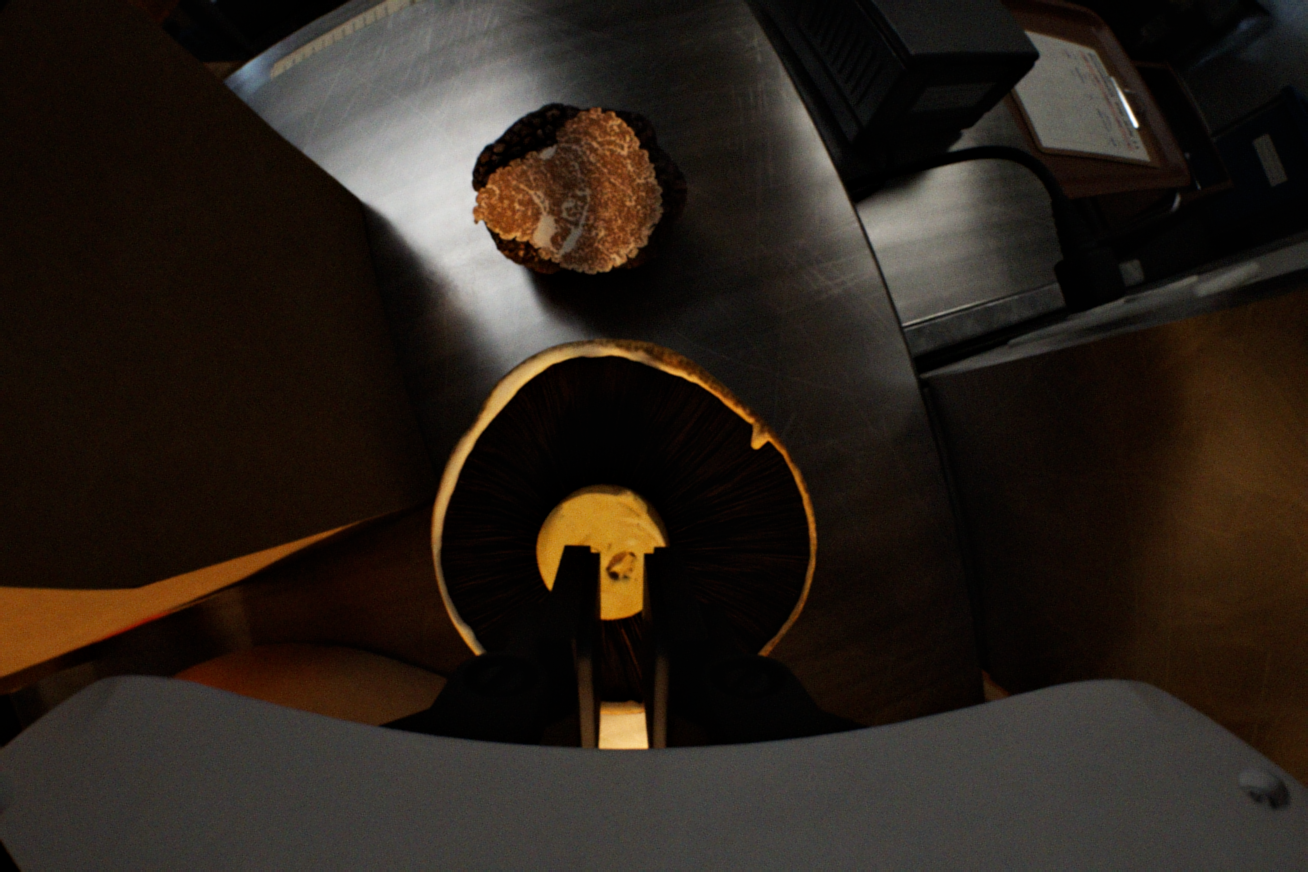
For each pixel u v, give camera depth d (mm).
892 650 171
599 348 140
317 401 113
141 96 51
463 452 139
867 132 362
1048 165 475
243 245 95
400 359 169
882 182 390
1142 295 133
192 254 76
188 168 72
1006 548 147
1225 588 58
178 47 60
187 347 70
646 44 175
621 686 142
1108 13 1177
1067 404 104
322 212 136
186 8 832
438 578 136
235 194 91
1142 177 470
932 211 399
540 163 125
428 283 170
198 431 67
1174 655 73
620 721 167
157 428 56
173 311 68
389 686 138
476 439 141
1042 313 318
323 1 1255
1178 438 70
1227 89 973
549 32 174
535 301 170
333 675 131
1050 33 486
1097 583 102
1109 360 86
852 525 171
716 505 147
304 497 93
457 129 171
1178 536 72
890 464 172
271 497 82
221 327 83
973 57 264
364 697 126
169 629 161
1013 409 128
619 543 129
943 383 163
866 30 284
